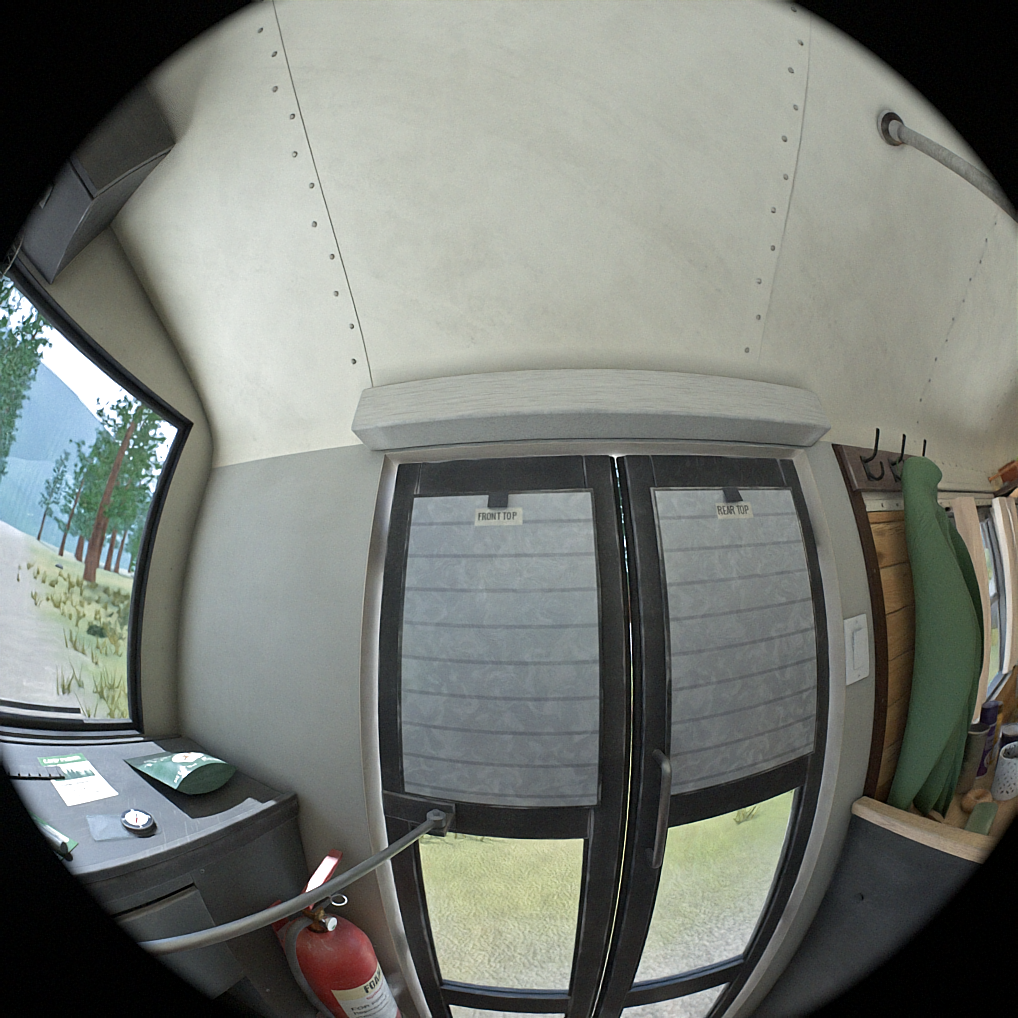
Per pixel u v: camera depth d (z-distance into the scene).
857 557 0.380
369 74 0.113
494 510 0.477
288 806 0.285
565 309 0.429
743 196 0.246
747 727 0.333
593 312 0.429
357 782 0.331
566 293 0.411
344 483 0.499
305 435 0.537
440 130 0.211
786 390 0.419
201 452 0.523
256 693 0.380
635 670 0.397
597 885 0.265
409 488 0.508
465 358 0.483
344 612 0.424
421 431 0.463
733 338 0.426
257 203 0.233
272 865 0.195
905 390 0.390
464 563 0.453
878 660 0.306
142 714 0.262
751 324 0.403
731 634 0.385
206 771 0.225
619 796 0.325
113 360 0.238
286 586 0.444
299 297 0.387
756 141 0.164
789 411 0.404
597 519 0.466
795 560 0.409
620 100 0.167
